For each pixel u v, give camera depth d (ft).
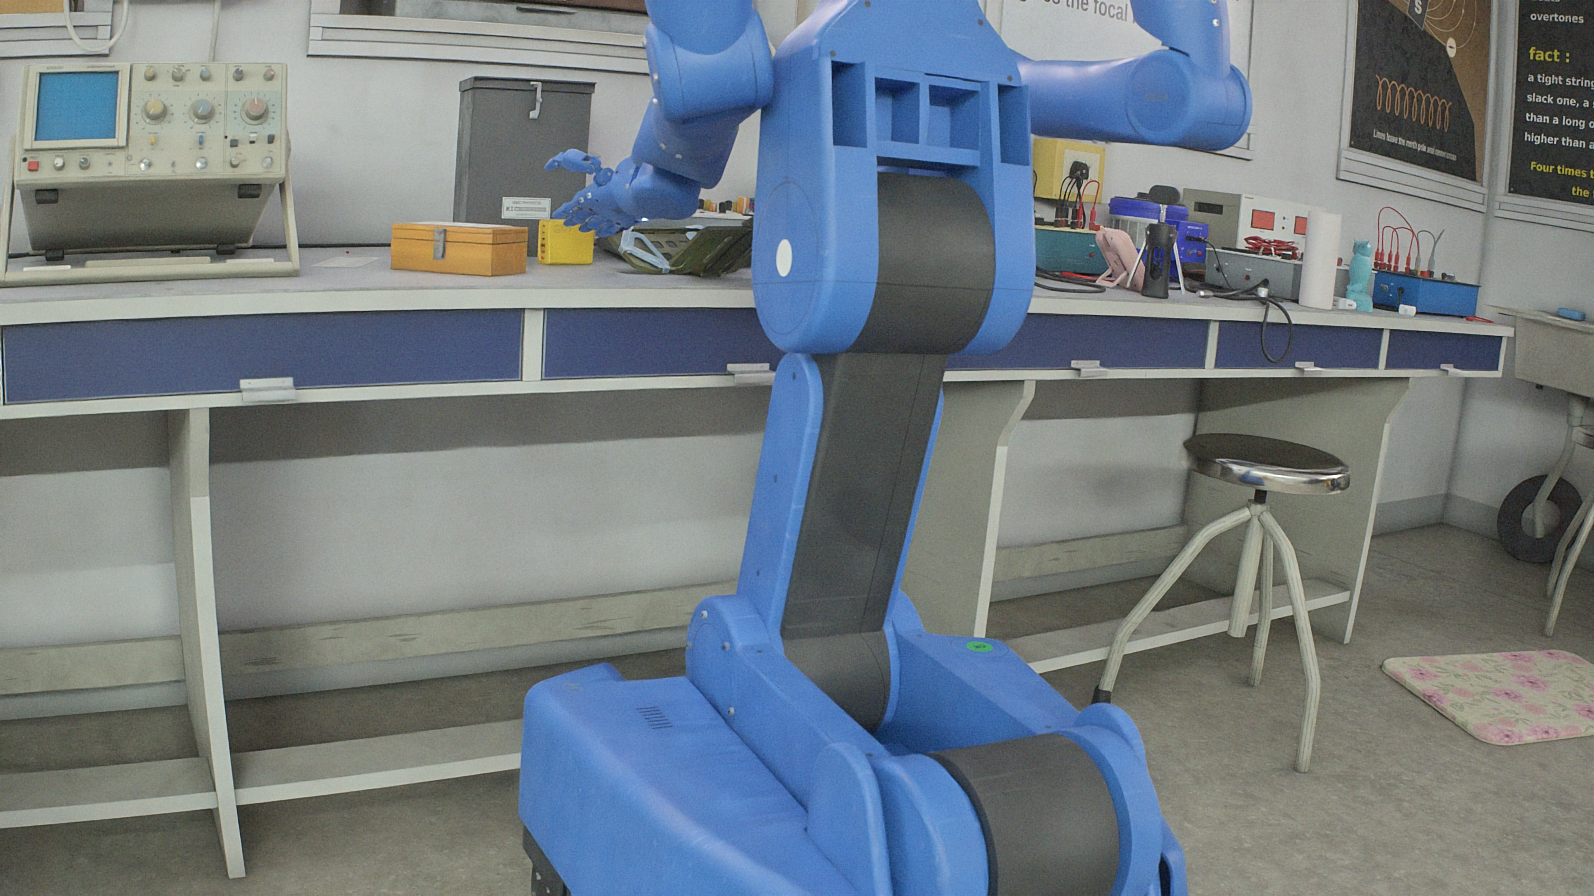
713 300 4.819
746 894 2.865
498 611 6.720
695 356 4.909
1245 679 7.551
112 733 5.558
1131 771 2.936
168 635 5.885
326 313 4.117
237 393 4.012
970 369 5.643
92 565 5.593
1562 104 10.352
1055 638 6.999
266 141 4.295
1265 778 6.167
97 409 3.758
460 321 4.381
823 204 3.086
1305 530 8.548
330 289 4.044
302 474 6.090
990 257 3.272
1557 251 10.653
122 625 5.740
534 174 5.627
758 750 3.566
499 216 5.611
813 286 3.147
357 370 4.225
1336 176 9.787
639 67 6.448
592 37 6.268
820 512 3.590
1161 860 3.324
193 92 4.148
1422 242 10.744
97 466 5.506
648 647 7.414
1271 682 7.514
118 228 4.623
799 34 3.248
